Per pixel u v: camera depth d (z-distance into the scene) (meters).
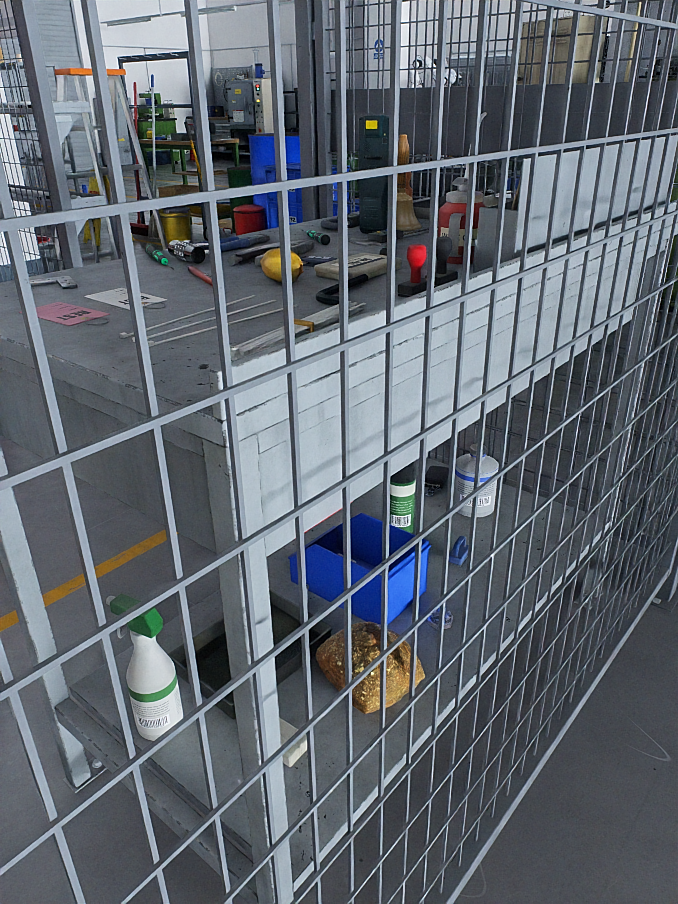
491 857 1.160
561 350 0.725
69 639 1.646
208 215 0.333
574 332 0.756
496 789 1.047
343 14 0.360
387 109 1.873
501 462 0.700
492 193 5.084
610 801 1.248
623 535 1.810
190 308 0.820
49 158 2.859
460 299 0.531
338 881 1.128
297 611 1.316
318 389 0.610
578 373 3.155
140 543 1.999
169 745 1.083
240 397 0.538
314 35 1.855
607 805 1.241
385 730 0.659
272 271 0.900
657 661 1.553
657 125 0.763
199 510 0.699
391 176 0.431
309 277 0.952
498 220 0.554
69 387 0.707
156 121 13.235
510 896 1.103
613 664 1.546
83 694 1.179
